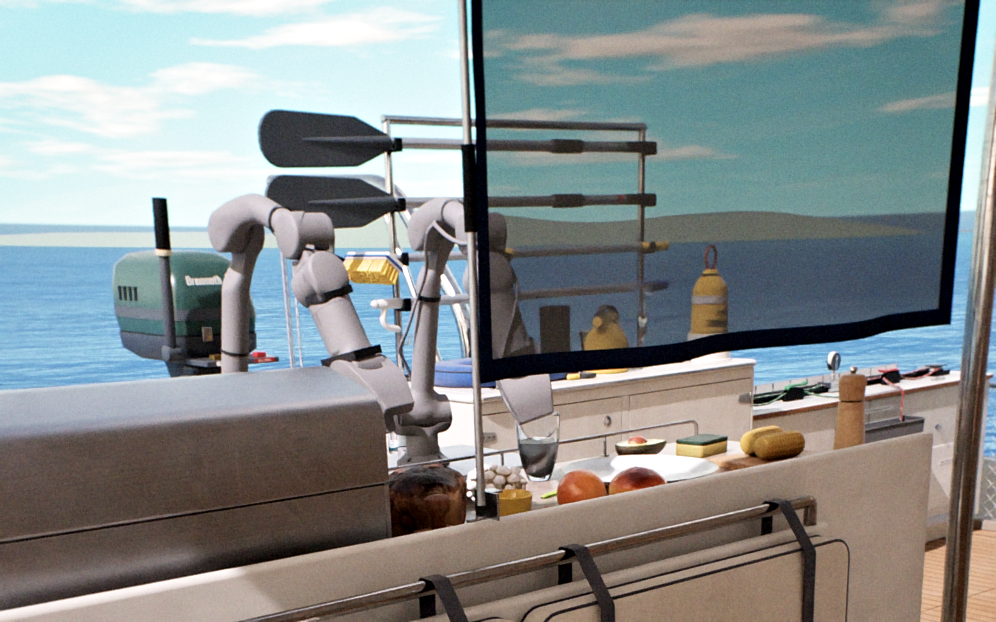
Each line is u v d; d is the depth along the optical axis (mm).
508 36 1658
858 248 2071
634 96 1744
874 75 2013
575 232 1767
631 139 1757
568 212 1758
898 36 2075
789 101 1965
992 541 5631
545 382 2200
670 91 1770
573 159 1742
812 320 2064
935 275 2268
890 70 2060
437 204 2312
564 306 1788
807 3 1935
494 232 1690
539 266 1759
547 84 1705
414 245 2390
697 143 1841
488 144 1654
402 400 1974
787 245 2022
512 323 1747
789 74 1955
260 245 2194
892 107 2099
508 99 1675
